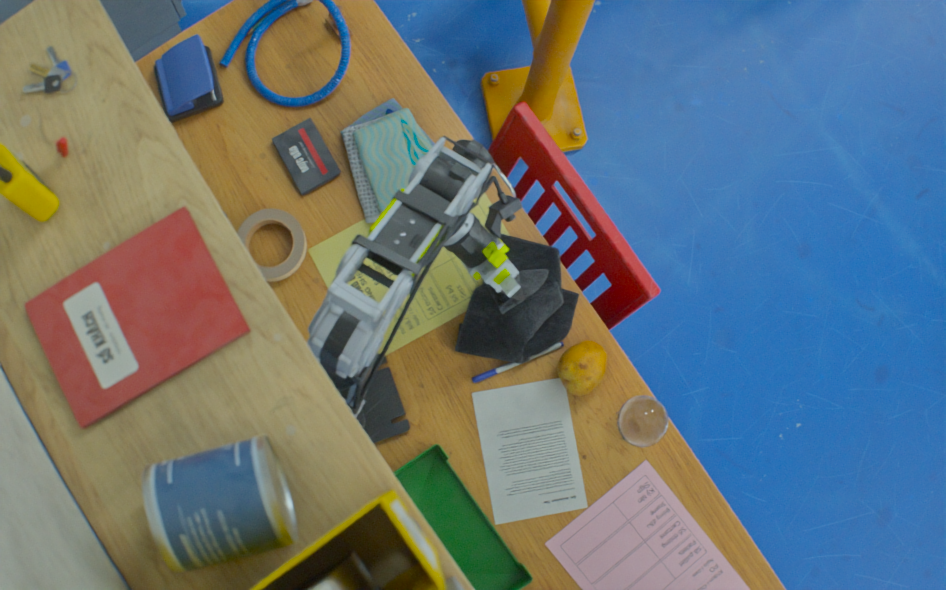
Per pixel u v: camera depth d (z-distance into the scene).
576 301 1.569
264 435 0.895
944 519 2.319
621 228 2.385
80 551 0.856
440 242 1.195
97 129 1.001
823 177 2.457
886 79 2.531
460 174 1.224
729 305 2.373
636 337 2.339
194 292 0.967
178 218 0.980
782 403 2.339
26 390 0.944
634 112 2.443
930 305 2.421
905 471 2.334
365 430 1.498
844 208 2.447
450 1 2.459
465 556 1.482
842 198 2.452
